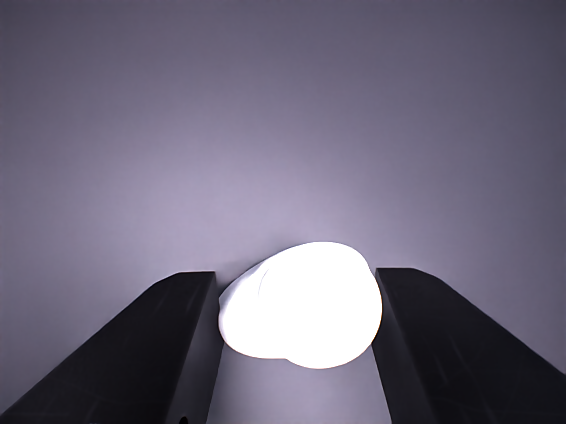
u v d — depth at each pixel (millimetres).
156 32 217
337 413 195
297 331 67
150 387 66
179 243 199
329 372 198
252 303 90
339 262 70
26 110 200
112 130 204
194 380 78
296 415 193
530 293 220
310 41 228
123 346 76
